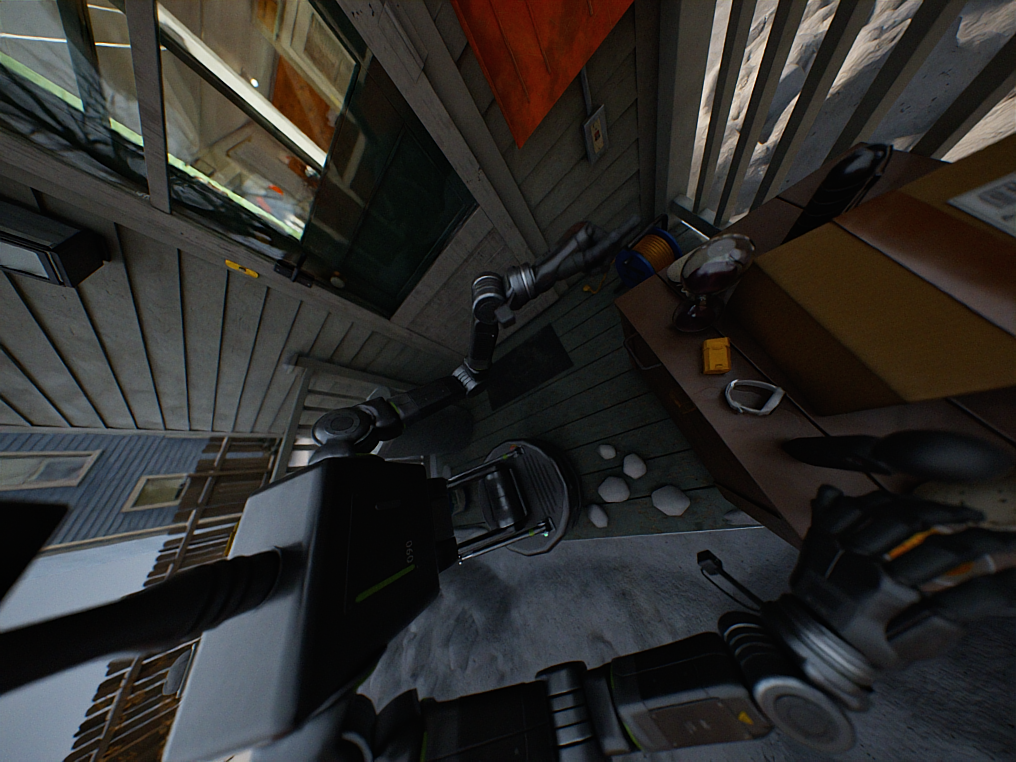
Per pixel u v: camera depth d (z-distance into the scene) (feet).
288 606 0.695
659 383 2.087
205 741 0.589
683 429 2.246
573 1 1.475
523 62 1.650
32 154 1.536
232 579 0.662
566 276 0.943
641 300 1.615
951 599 0.479
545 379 3.930
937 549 0.512
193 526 14.734
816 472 0.945
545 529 2.363
